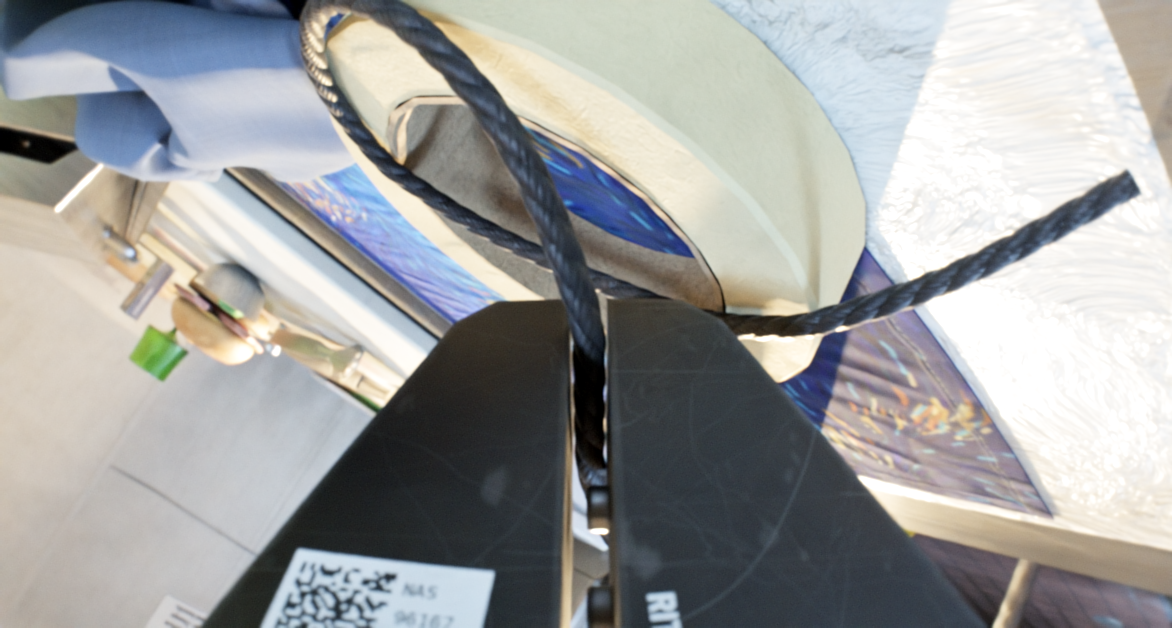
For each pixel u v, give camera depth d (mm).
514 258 188
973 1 85
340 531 69
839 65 107
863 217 129
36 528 1877
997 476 196
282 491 2305
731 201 106
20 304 1855
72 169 316
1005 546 244
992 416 171
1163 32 73
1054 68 86
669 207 117
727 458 77
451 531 69
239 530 2224
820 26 102
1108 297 114
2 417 1829
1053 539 215
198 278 501
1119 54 78
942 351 158
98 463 1983
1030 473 185
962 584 3817
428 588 63
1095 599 2917
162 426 2091
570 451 95
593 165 170
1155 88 79
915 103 105
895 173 120
